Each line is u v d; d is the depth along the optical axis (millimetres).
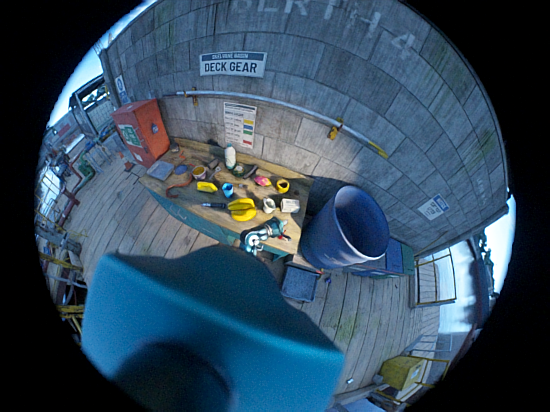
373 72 316
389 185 805
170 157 983
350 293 1410
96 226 941
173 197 787
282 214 893
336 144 751
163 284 50
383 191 875
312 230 988
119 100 607
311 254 1019
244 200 790
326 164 906
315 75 454
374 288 1474
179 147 1075
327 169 939
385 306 1302
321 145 799
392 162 658
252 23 244
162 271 61
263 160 1019
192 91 595
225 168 1019
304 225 1337
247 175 984
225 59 440
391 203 926
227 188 861
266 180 938
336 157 829
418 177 614
